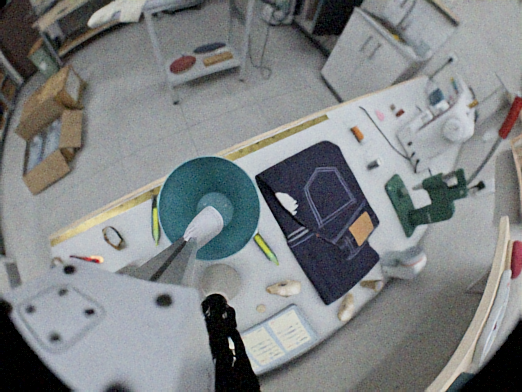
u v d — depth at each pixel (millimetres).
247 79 1534
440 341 92
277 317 312
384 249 419
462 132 317
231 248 294
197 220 183
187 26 1749
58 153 773
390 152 554
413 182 531
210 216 201
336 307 340
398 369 100
